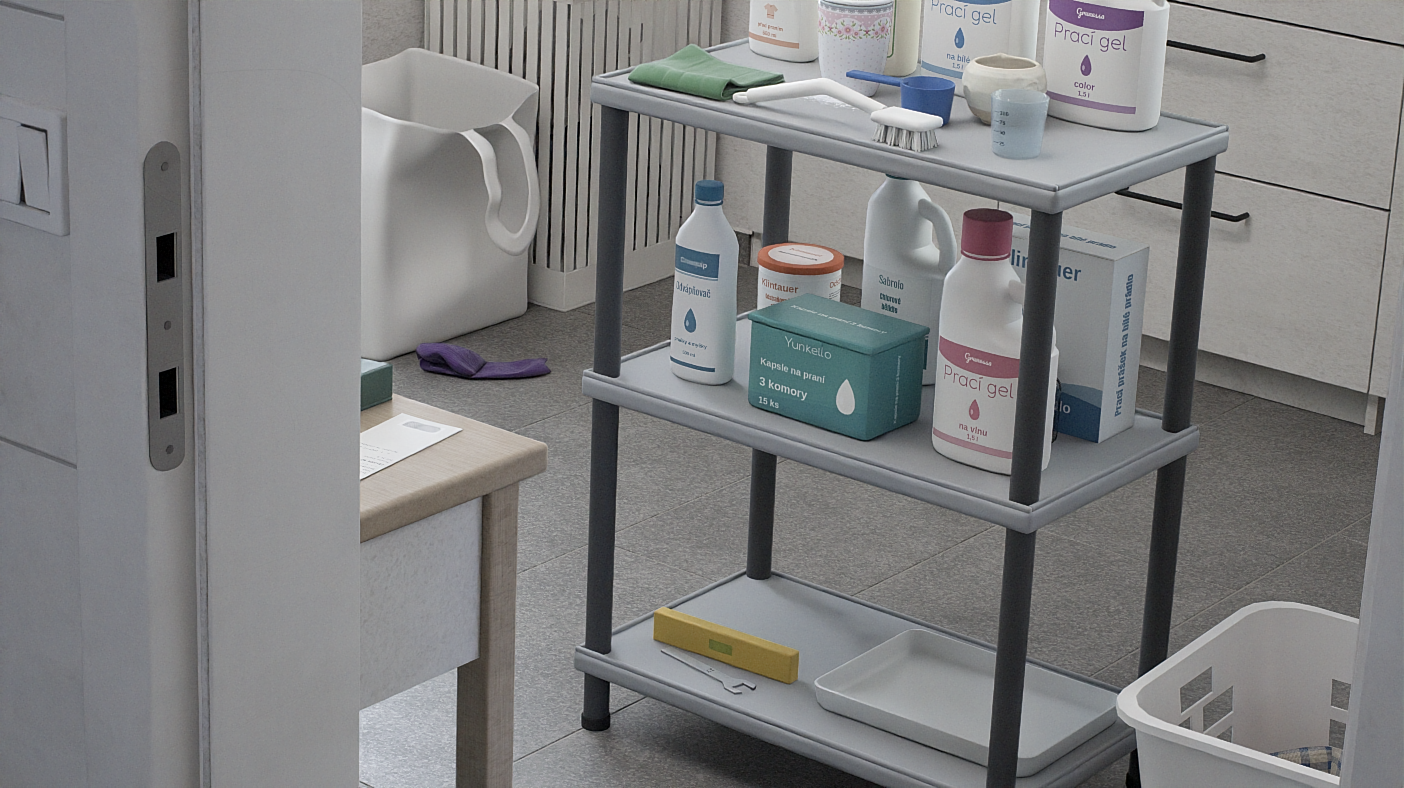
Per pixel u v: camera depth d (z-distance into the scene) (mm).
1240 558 4348
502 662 2438
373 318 4951
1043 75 3361
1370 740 1369
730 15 5446
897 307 3600
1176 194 4941
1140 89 3353
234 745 2076
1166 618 3582
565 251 5223
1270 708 3519
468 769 2467
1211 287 4942
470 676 2439
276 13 1944
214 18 1903
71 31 1912
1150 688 3300
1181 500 3538
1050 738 3542
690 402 3519
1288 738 3526
